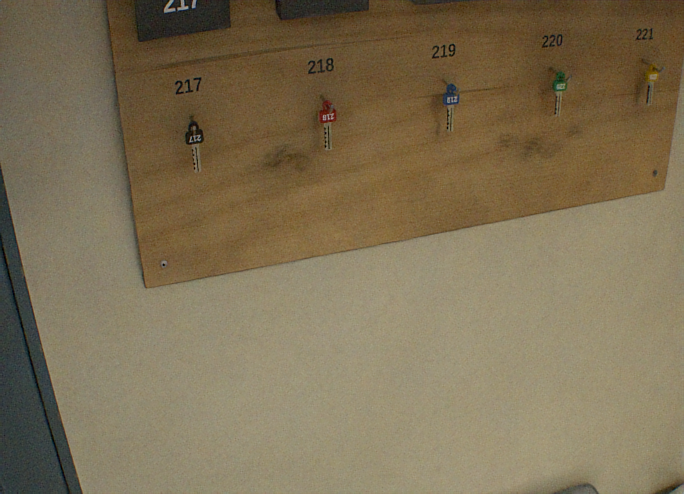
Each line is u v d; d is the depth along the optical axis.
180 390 1.085
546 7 0.955
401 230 1.046
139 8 0.790
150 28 0.803
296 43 0.891
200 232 0.966
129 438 1.099
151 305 1.011
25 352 0.995
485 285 1.151
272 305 1.063
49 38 0.822
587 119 1.049
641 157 1.107
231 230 0.977
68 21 0.820
